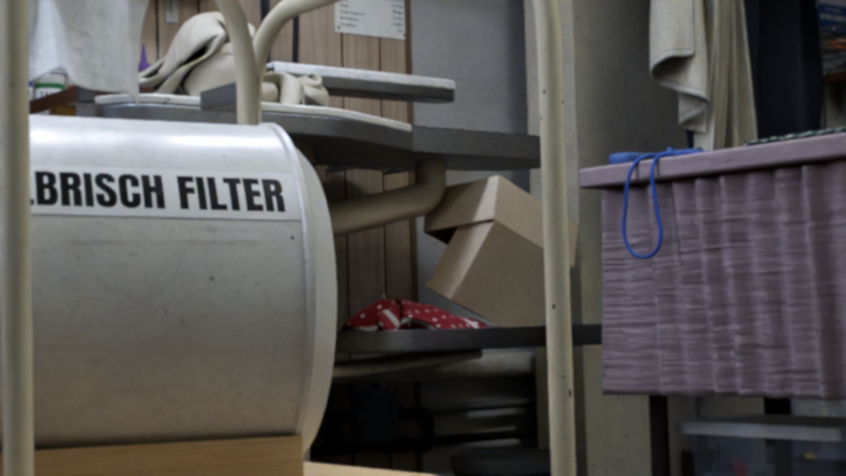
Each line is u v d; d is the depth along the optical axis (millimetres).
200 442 1443
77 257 1378
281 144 1537
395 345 2686
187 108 2419
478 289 2962
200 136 1517
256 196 1464
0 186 1296
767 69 3435
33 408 1379
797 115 3457
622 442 3451
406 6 3461
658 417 2602
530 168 3228
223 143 1514
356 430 3212
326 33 3327
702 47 3108
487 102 3597
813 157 2260
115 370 1391
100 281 1381
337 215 2855
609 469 3421
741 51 3226
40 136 1450
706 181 2448
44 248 1370
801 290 2316
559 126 1519
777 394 2363
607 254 2618
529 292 3048
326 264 1477
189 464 1438
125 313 1386
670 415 3550
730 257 2409
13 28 1296
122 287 1387
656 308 2562
